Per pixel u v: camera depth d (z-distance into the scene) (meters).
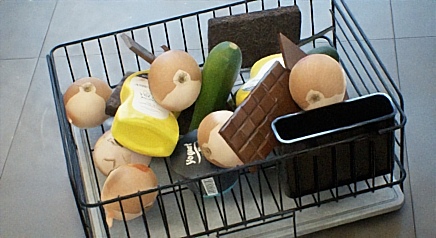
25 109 1.796
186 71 1.452
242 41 1.638
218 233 1.400
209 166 1.441
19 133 1.748
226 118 1.392
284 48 1.461
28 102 1.809
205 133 1.395
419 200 1.520
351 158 1.393
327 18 1.891
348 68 1.774
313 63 1.386
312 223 1.454
